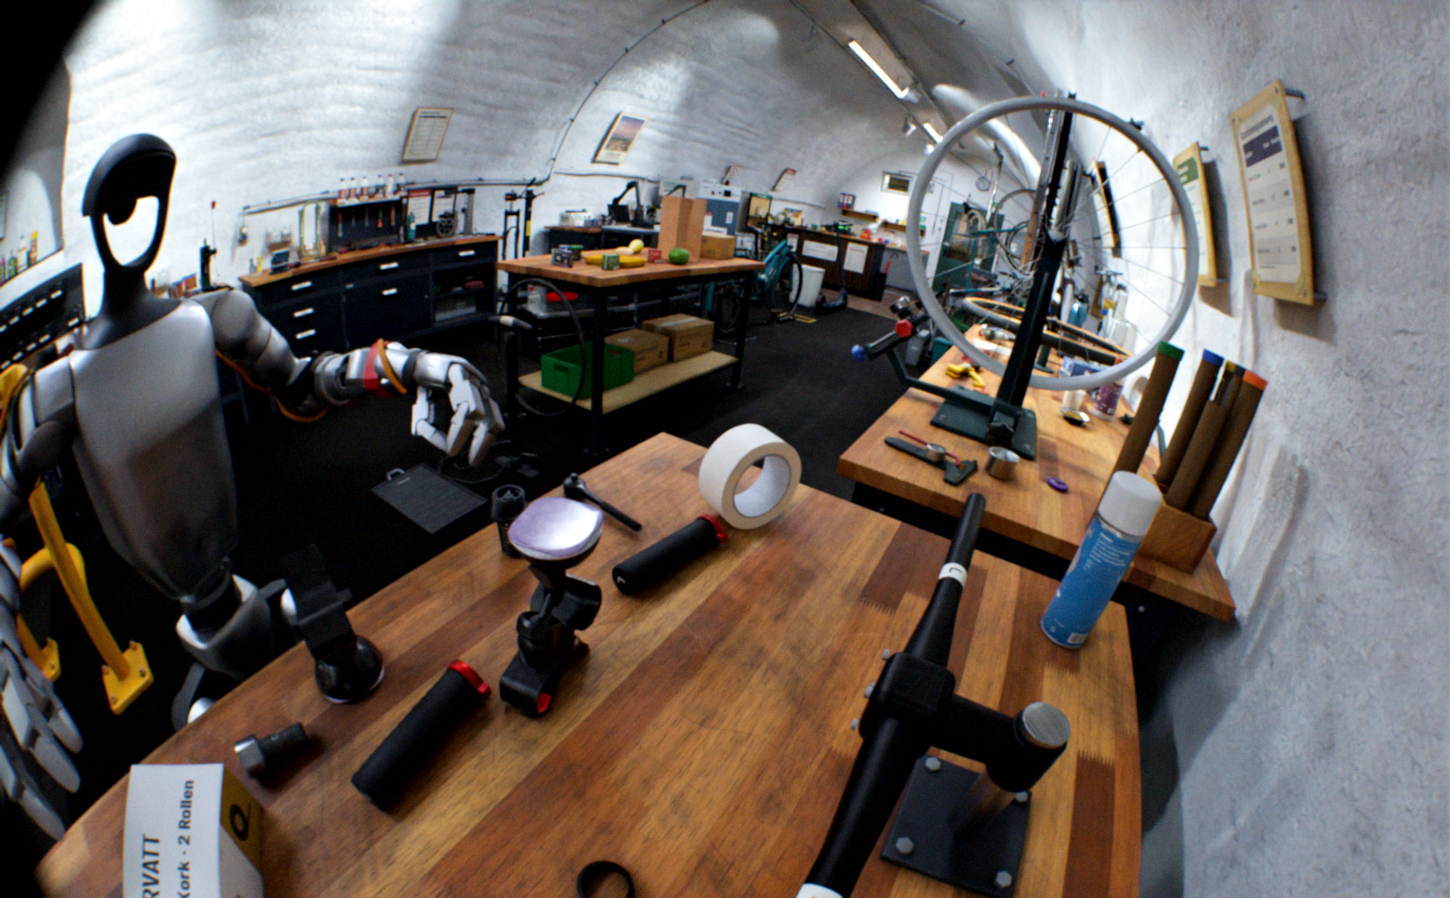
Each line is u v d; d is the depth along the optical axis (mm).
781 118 5975
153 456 235
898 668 295
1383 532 330
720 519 628
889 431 967
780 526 637
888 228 9683
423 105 2503
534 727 341
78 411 133
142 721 561
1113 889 273
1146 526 440
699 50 3761
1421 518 261
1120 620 571
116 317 169
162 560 257
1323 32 220
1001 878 278
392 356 487
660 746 355
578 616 386
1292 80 347
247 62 1046
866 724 286
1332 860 236
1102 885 277
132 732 507
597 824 289
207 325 296
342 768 252
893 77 4893
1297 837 312
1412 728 207
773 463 638
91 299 839
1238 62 468
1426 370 255
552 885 243
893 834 311
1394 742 226
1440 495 232
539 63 2944
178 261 1454
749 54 4103
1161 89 878
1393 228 262
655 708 384
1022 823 323
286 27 1085
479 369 3152
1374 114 213
